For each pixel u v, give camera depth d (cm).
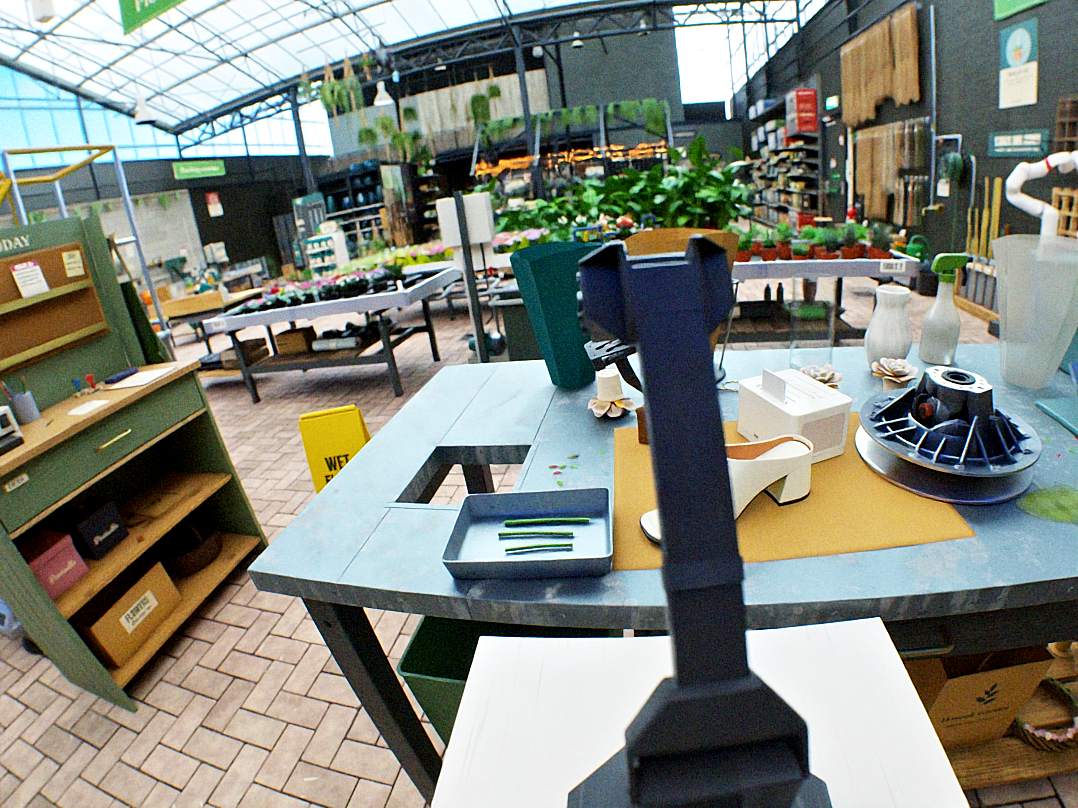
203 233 1266.6
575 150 1944.7
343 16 786.4
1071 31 234.2
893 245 527.1
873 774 30.9
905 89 471.5
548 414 97.6
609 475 75.3
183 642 157.2
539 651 48.6
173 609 157.1
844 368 100.8
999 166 353.4
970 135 387.4
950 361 95.2
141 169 1045.0
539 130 997.1
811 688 39.6
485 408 103.9
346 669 74.8
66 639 112.9
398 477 81.7
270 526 227.3
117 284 160.6
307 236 1199.7
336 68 962.1
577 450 83.4
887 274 264.8
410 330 420.9
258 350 471.8
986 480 56.5
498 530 65.5
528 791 34.8
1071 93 250.7
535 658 47.8
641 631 66.4
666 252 90.1
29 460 103.6
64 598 117.4
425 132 1789.7
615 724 39.9
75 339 148.4
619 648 47.8
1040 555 44.6
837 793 30.4
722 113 1780.7
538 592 54.6
